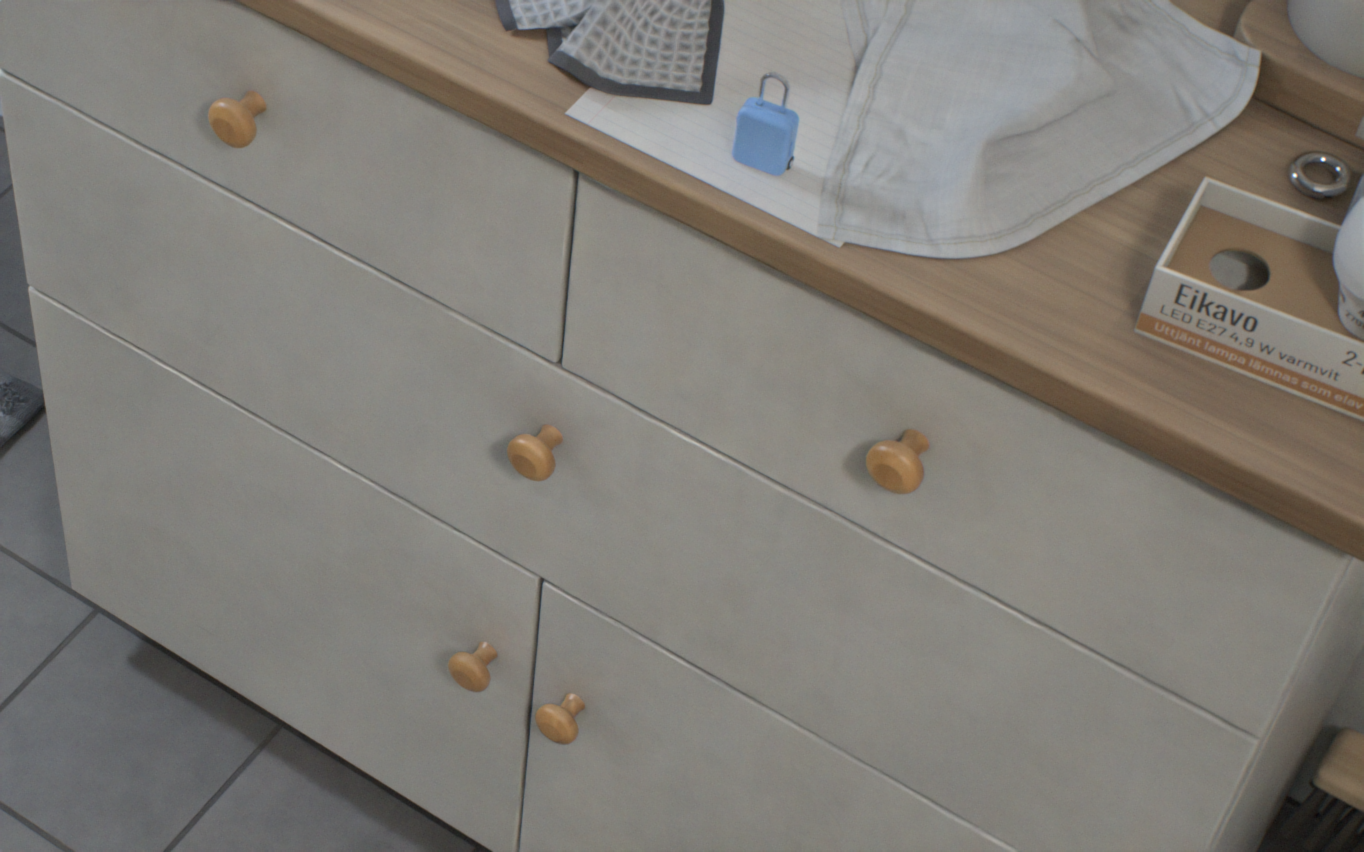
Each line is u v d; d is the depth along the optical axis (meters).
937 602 1.498
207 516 1.971
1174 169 1.377
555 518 1.683
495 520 1.728
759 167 1.376
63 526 2.134
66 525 2.129
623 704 1.778
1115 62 1.427
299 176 1.614
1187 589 1.363
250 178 1.648
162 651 2.249
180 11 1.579
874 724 1.613
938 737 1.581
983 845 1.625
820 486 1.495
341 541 1.871
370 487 1.799
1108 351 1.299
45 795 2.161
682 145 1.393
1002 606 1.466
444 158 1.513
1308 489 1.244
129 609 2.157
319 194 1.613
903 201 1.363
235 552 1.980
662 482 1.586
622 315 1.506
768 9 1.458
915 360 1.378
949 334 1.320
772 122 1.350
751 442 1.508
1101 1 1.458
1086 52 1.403
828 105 1.410
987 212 1.352
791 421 1.473
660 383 1.525
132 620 2.167
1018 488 1.393
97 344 1.905
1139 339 1.304
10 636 2.261
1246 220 1.311
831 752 1.662
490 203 1.514
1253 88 1.392
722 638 1.654
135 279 1.813
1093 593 1.410
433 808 2.052
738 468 1.532
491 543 1.750
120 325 1.866
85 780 2.169
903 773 1.628
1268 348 1.269
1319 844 1.939
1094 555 1.390
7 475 2.372
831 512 1.508
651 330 1.498
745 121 1.358
